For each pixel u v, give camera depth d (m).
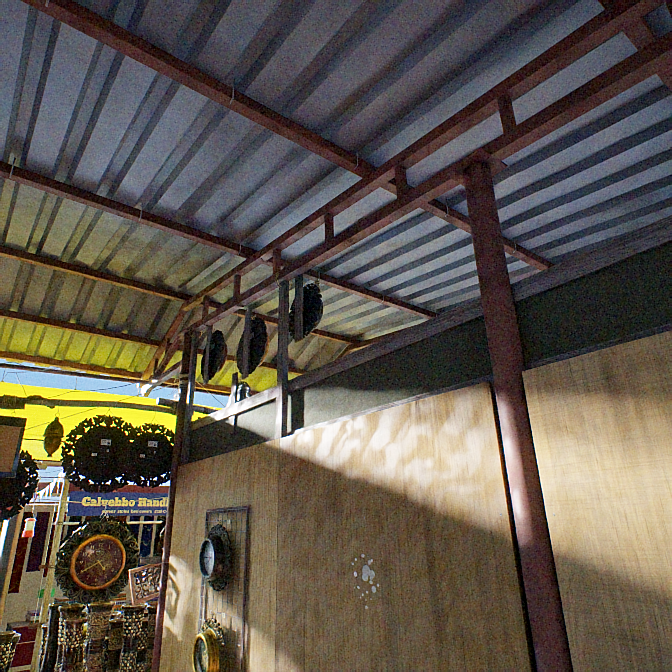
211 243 2.736
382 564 1.541
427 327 1.666
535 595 1.123
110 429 3.103
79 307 3.582
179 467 3.062
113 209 2.429
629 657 0.969
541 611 1.105
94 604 2.817
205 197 2.418
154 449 3.135
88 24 1.432
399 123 1.881
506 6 1.379
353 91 1.748
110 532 3.614
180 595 2.663
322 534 1.807
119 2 1.455
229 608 2.225
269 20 1.492
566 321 1.295
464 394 1.425
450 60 1.561
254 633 2.024
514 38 1.500
